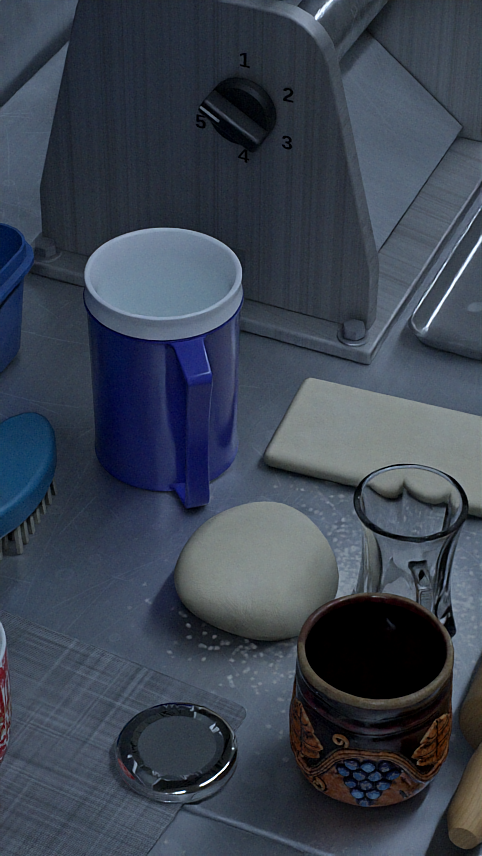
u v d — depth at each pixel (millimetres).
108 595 1284
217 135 1422
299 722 1133
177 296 1365
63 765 1176
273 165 1418
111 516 1339
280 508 1288
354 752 1111
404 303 1502
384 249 1549
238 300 1300
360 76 1612
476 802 1108
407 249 1550
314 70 1358
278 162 1415
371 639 1170
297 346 1478
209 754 1171
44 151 1671
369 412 1400
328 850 1134
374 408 1403
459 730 1201
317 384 1422
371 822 1149
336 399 1410
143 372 1294
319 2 1454
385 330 1475
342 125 1377
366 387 1443
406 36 1634
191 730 1185
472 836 1102
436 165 1617
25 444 1322
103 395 1330
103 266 1323
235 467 1377
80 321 1498
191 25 1377
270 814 1153
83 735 1194
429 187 1614
